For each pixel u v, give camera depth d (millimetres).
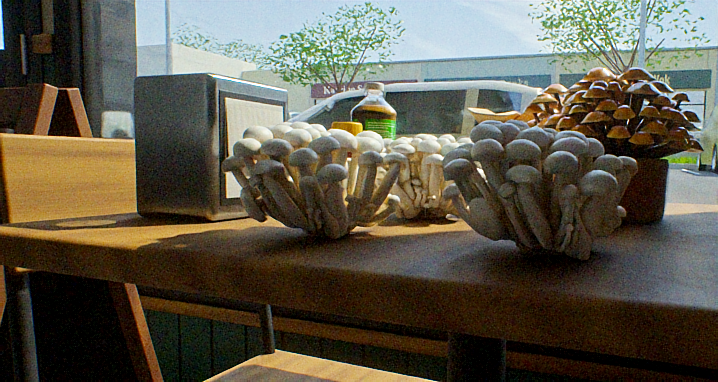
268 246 311
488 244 338
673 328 197
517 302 219
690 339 196
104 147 611
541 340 217
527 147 256
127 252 302
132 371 926
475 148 259
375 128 744
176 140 416
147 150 428
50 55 1269
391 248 314
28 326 537
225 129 417
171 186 422
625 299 208
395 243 334
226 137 418
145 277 297
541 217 257
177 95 413
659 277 248
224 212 421
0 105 742
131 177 639
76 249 317
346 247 314
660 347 200
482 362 521
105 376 960
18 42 1311
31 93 724
